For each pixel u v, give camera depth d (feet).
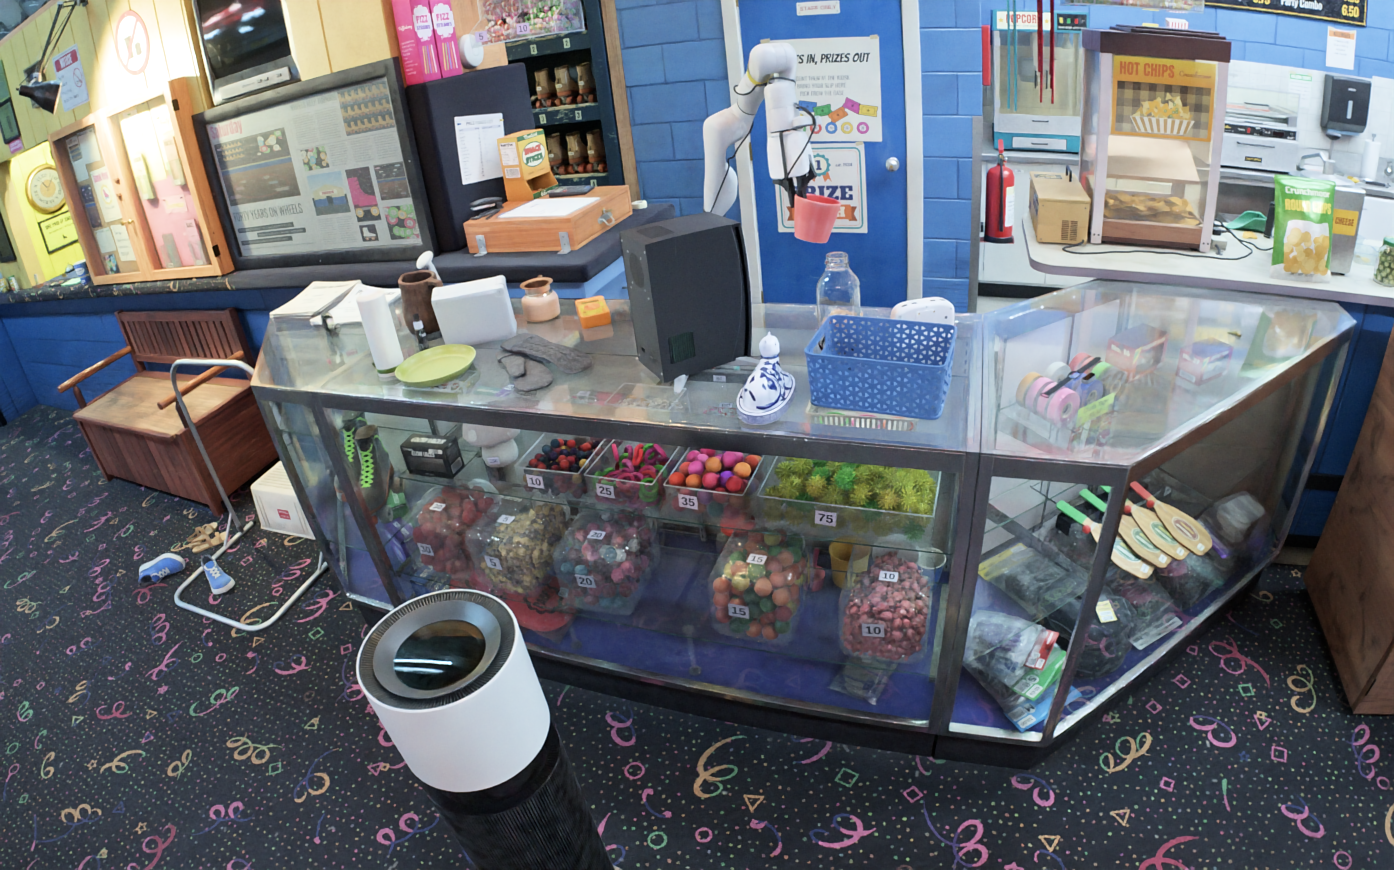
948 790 5.367
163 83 7.831
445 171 7.665
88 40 8.324
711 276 4.959
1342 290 5.340
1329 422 6.039
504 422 5.192
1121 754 5.319
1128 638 5.542
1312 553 6.835
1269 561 6.192
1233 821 4.499
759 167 11.785
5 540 9.768
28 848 4.828
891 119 10.680
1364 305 5.394
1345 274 5.674
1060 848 4.712
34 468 12.128
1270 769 4.790
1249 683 5.604
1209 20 11.481
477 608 3.390
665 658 6.350
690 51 11.140
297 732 6.383
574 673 6.684
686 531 7.915
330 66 7.290
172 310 10.652
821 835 5.183
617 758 6.036
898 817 5.226
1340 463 6.171
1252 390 4.273
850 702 5.698
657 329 4.933
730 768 5.846
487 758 3.065
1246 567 6.207
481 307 6.021
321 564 8.604
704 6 10.687
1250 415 6.693
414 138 7.398
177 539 9.499
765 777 5.729
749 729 6.191
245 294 9.936
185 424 9.344
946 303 5.193
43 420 14.408
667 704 6.439
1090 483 3.903
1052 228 6.733
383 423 9.241
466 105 7.835
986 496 4.179
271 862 5.077
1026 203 12.952
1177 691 5.740
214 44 7.588
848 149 11.146
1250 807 4.555
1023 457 3.974
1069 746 5.507
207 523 9.823
